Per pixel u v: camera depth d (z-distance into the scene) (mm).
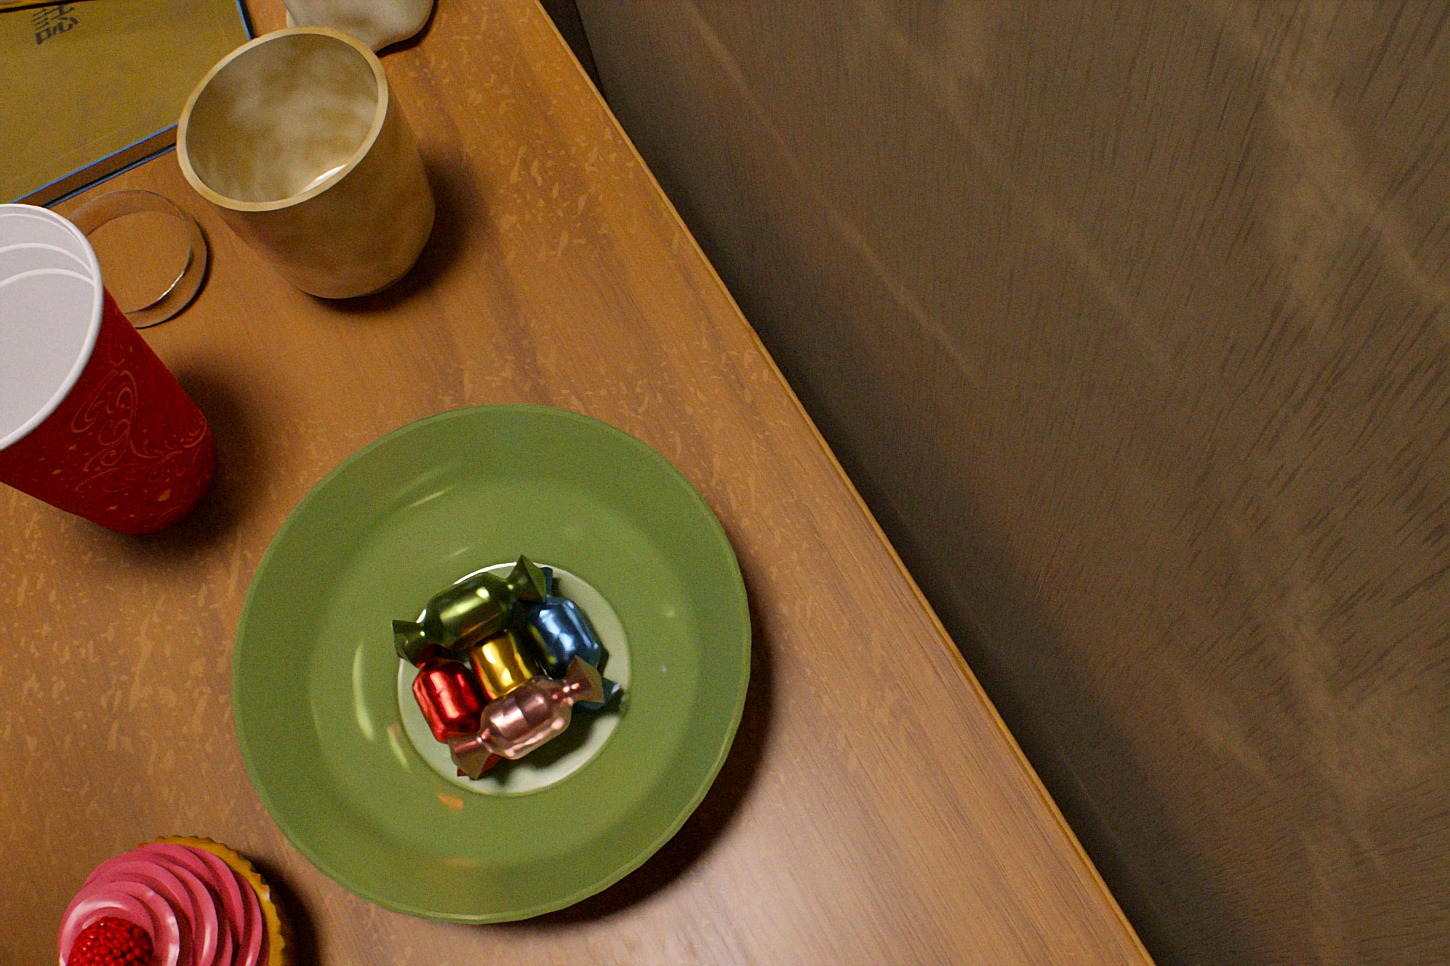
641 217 478
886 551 426
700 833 402
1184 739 341
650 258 472
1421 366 166
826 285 453
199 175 418
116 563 454
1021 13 219
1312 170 166
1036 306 284
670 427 449
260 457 462
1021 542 392
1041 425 322
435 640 399
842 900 391
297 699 404
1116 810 452
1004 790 397
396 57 516
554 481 423
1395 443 181
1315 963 328
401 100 508
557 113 498
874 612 420
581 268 473
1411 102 141
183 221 500
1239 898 365
